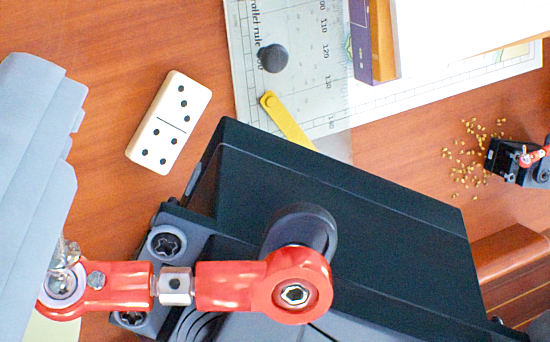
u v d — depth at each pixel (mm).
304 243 110
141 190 507
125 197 504
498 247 629
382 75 525
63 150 106
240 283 105
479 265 613
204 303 106
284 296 106
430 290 136
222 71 509
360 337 126
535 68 617
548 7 562
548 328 138
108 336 525
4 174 92
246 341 118
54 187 97
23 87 108
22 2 445
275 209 136
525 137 634
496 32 548
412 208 152
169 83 488
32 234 89
